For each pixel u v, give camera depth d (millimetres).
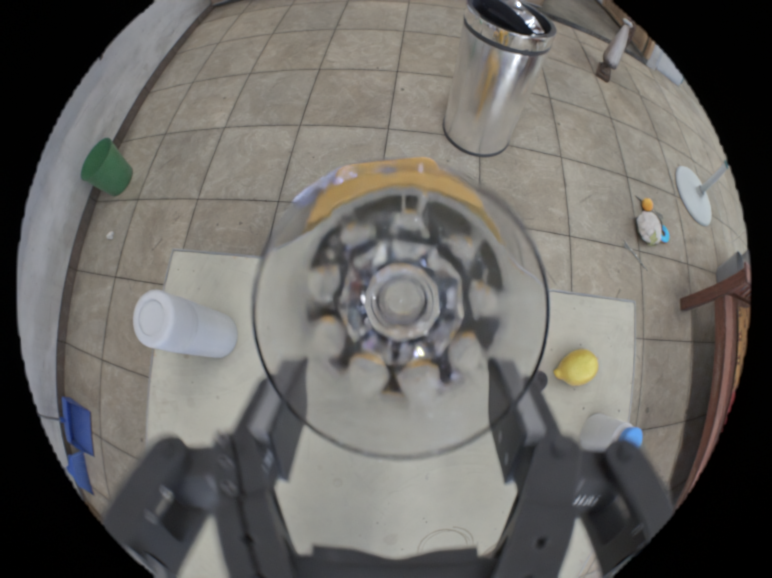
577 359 427
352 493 434
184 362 479
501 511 420
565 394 458
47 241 1027
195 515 68
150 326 319
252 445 74
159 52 1492
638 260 1261
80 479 944
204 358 480
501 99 1025
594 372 419
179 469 65
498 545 61
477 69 943
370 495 433
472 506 425
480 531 414
